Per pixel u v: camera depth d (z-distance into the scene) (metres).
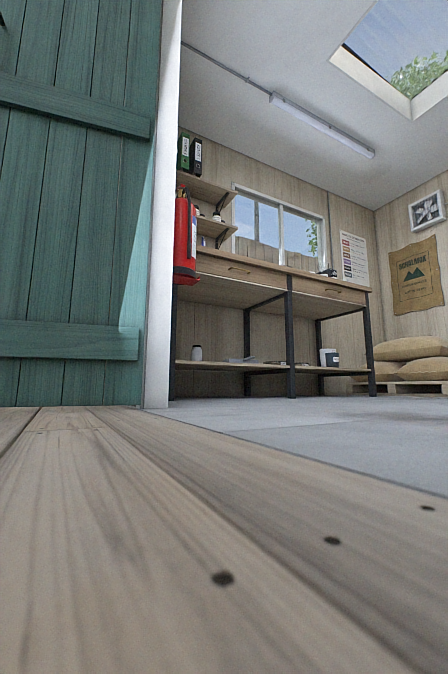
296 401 1.568
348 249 3.459
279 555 0.139
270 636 0.091
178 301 2.337
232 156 2.827
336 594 0.111
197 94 2.310
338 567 0.125
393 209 3.592
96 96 1.111
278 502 0.196
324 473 0.262
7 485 0.229
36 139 1.016
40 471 0.267
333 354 2.306
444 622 0.096
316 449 0.361
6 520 0.169
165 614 0.100
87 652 0.085
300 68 2.121
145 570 0.123
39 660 0.083
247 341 2.508
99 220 1.040
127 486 0.227
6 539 0.148
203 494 0.214
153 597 0.108
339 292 2.320
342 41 1.951
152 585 0.114
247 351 2.493
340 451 0.350
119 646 0.087
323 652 0.085
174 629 0.093
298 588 0.112
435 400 1.715
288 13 1.809
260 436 0.455
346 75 2.164
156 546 0.142
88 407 1.091
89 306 0.984
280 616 0.099
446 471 0.267
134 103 1.157
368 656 0.084
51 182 1.009
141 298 1.043
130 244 1.061
